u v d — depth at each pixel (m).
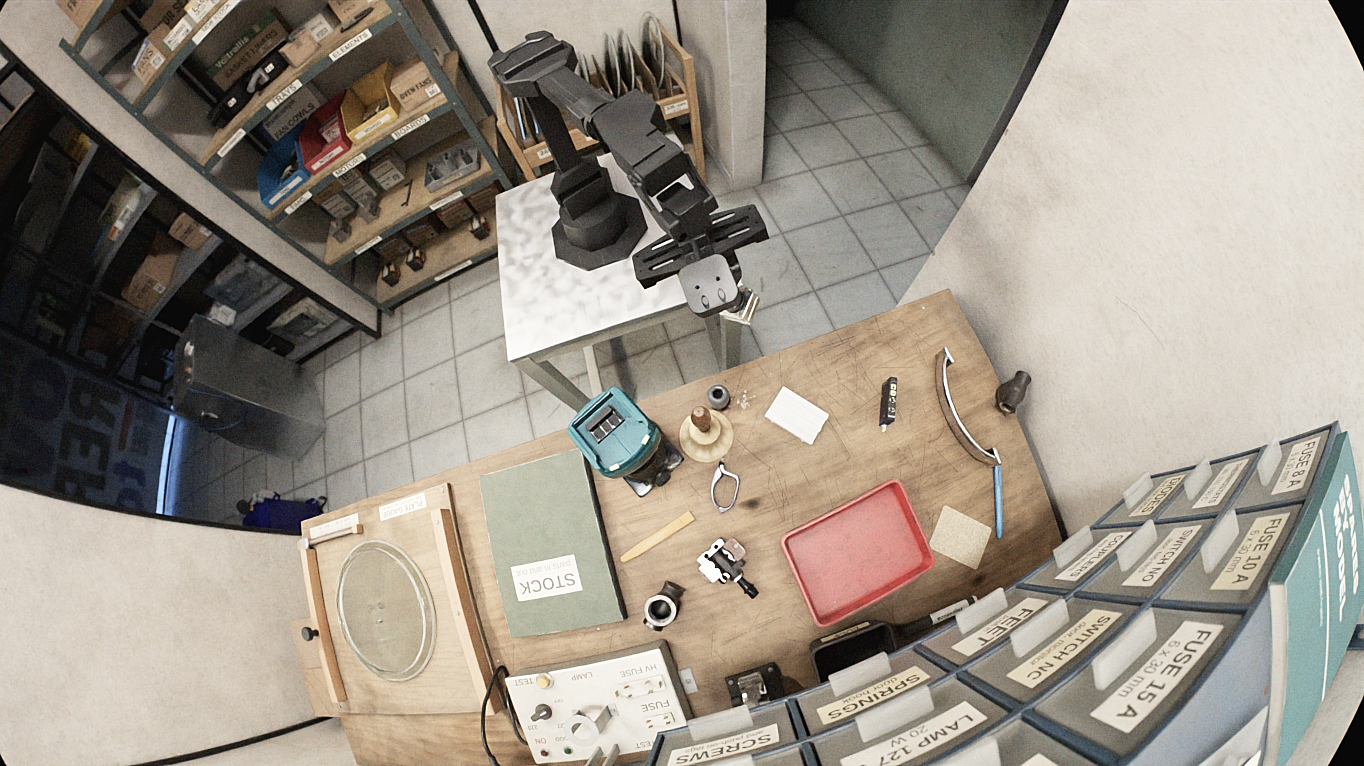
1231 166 0.128
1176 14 0.104
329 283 1.617
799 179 1.869
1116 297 0.335
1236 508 0.120
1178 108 0.159
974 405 0.589
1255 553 0.079
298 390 1.759
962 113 1.536
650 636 0.558
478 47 1.316
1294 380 0.107
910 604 0.515
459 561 0.615
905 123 1.925
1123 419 0.362
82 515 0.340
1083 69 0.246
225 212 0.997
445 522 0.622
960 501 0.548
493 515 0.631
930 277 0.745
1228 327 0.183
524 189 0.953
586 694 0.492
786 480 0.604
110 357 1.087
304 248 1.357
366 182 1.494
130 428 1.690
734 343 1.028
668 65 1.591
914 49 1.592
